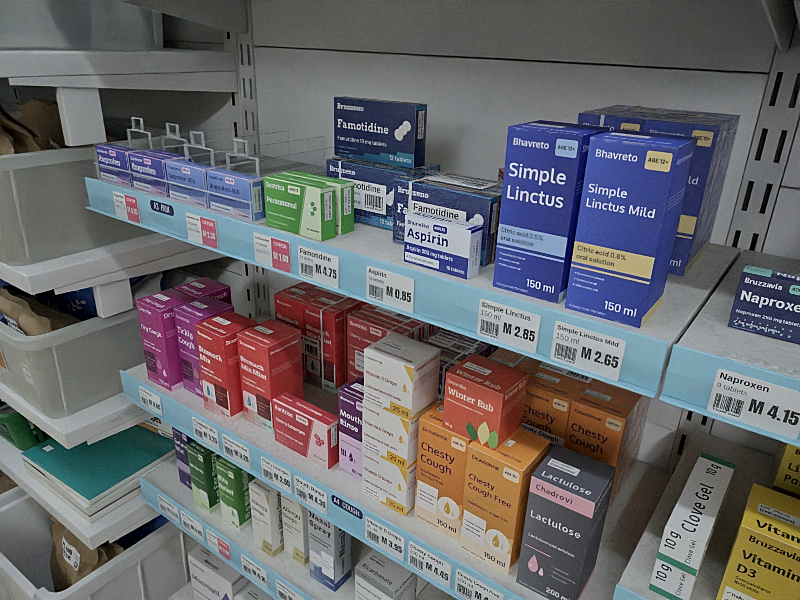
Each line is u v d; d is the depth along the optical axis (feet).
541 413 2.210
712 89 1.947
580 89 2.190
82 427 3.001
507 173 1.516
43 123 3.250
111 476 3.410
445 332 2.695
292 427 2.436
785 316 1.374
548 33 2.195
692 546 1.512
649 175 1.310
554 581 1.825
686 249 1.729
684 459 2.146
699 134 1.618
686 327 1.491
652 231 1.343
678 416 2.355
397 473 2.116
